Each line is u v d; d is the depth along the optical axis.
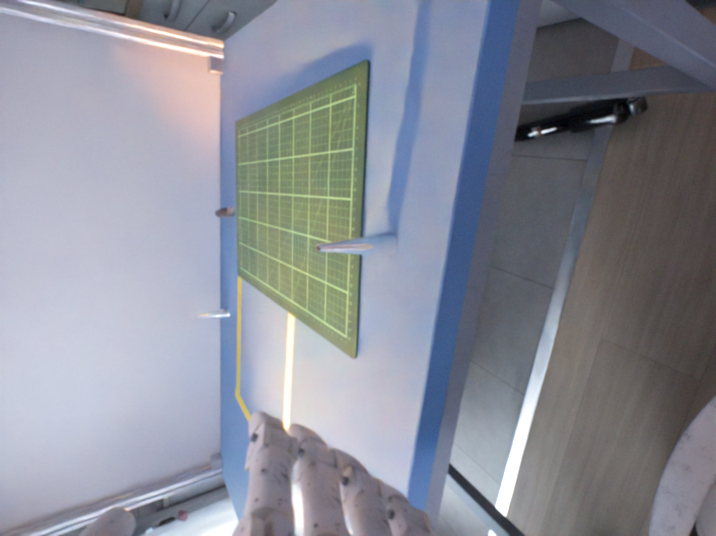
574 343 0.968
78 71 0.676
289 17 0.493
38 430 0.802
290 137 0.509
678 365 0.789
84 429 0.850
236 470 0.909
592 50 0.887
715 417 0.499
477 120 0.266
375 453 0.390
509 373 1.137
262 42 0.580
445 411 0.364
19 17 0.619
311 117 0.454
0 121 0.641
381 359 0.369
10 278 0.707
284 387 0.599
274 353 0.628
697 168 0.743
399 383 0.348
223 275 0.889
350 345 0.412
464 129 0.266
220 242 0.893
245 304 0.752
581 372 0.958
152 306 0.854
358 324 0.400
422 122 0.300
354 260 0.394
